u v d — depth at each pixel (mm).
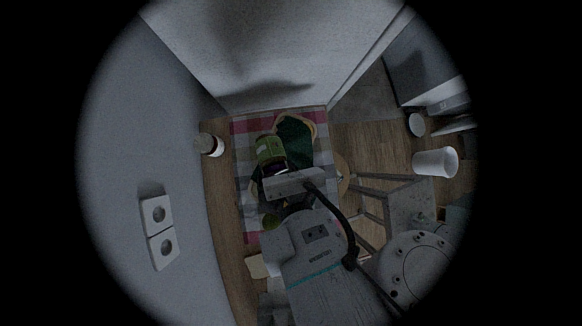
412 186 539
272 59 378
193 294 294
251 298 460
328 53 367
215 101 695
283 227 157
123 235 171
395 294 83
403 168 1414
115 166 181
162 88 313
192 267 330
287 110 505
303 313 96
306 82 525
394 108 1459
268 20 247
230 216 482
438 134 1314
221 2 189
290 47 337
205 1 179
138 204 218
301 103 724
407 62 1092
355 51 356
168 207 289
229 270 468
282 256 129
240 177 489
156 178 278
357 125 1442
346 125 1441
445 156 1124
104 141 163
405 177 696
